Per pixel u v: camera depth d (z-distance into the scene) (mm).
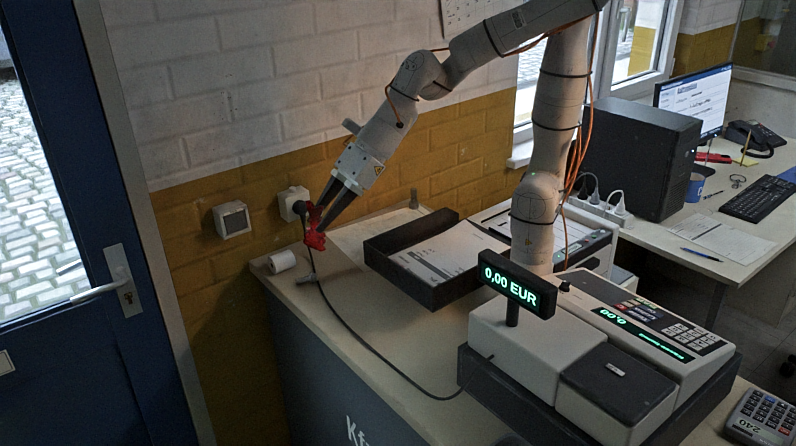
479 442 1034
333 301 1404
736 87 2957
